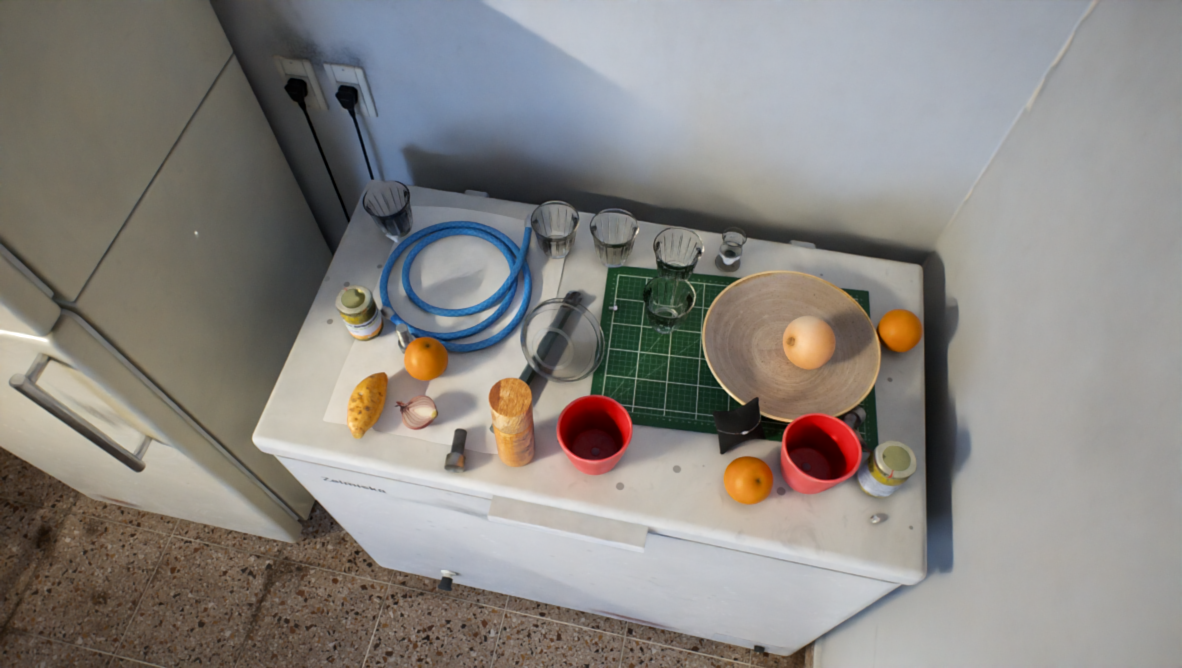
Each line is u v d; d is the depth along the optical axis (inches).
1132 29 35.43
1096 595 30.61
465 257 54.58
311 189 68.63
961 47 43.45
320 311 52.62
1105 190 35.29
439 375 48.78
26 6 36.67
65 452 63.66
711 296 52.42
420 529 58.88
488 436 47.71
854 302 50.05
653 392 48.89
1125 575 29.05
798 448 46.61
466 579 71.94
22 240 38.77
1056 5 40.26
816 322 47.02
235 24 53.68
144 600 76.24
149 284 48.69
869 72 46.12
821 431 45.09
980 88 45.44
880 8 42.49
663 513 45.09
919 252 58.72
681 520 44.86
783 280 51.36
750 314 50.95
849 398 46.92
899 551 43.71
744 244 54.72
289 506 74.41
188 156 50.23
